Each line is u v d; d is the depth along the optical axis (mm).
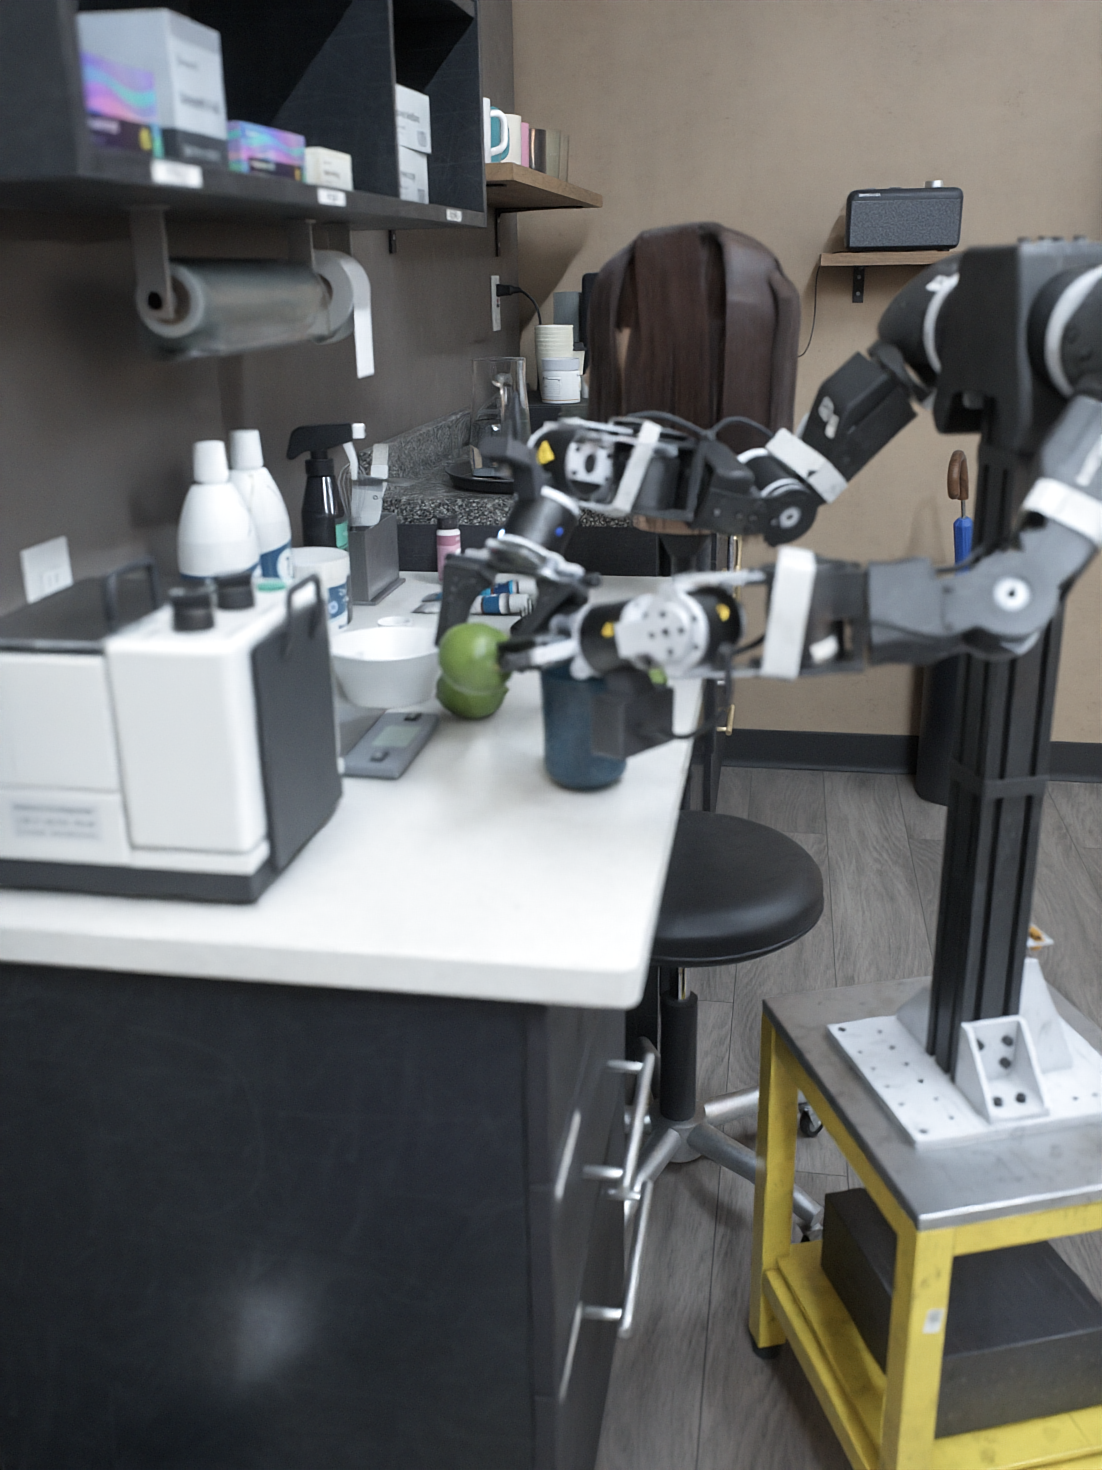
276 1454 1090
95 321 1235
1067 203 2889
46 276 1151
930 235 2806
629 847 1030
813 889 1642
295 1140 980
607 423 1347
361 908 939
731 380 1283
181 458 1423
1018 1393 1281
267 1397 1070
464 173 1757
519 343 3181
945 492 3131
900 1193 1137
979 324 1059
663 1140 1780
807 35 2868
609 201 3047
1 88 761
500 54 2854
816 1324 1421
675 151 2989
